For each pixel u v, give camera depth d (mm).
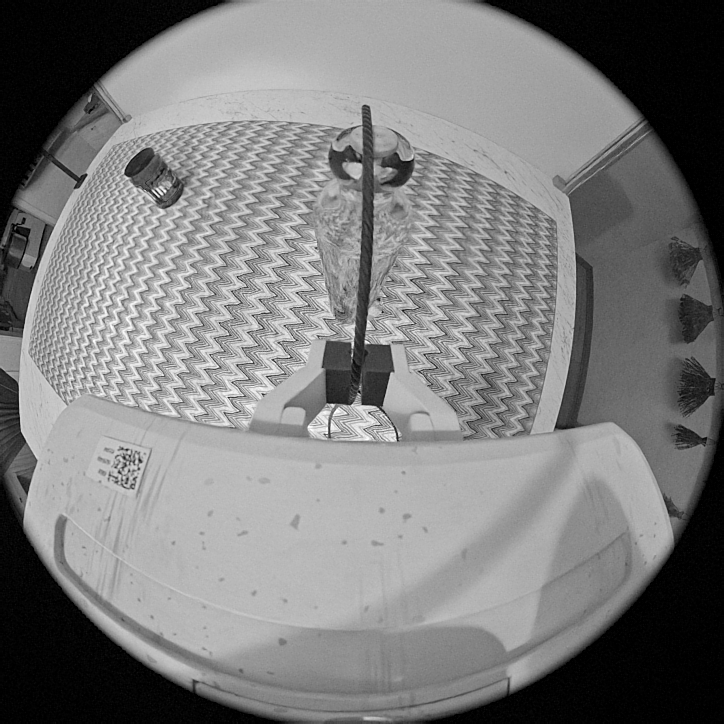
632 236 703
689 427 291
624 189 506
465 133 384
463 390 351
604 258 1045
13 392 299
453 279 359
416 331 352
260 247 347
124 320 329
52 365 306
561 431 52
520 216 375
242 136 357
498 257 366
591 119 160
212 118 358
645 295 705
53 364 307
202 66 239
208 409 331
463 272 360
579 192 758
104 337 324
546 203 385
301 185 355
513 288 365
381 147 70
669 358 506
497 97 258
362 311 78
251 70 294
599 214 782
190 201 345
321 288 348
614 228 775
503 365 357
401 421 81
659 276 577
